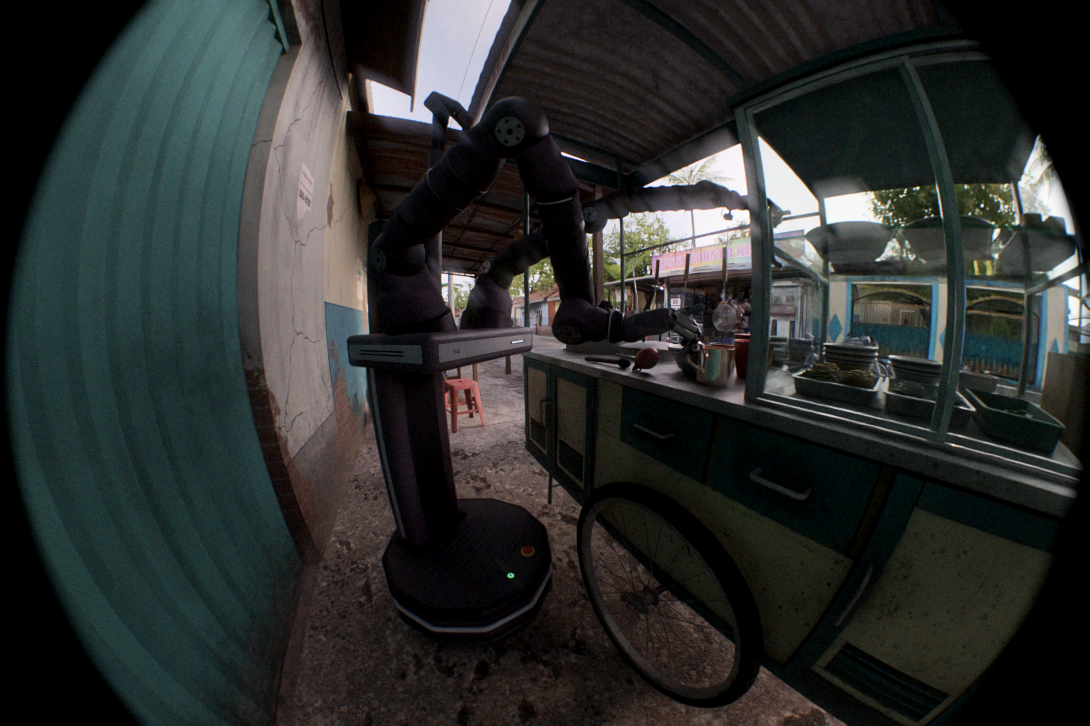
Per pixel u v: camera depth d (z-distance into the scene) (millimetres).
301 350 1114
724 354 539
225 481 523
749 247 6034
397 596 639
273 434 800
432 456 892
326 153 1191
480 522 1009
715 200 629
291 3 321
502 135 325
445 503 950
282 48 476
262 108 554
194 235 409
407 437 792
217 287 542
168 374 357
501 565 795
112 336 190
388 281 507
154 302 308
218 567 381
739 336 878
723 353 539
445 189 390
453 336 559
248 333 720
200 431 463
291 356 1000
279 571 667
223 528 454
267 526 676
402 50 1017
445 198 402
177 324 392
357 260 2374
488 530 963
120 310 209
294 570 772
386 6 704
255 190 637
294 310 1037
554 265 518
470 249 4837
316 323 1330
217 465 505
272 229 769
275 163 685
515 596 681
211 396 528
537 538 930
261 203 661
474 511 1076
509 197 2925
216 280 534
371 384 738
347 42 912
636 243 14626
